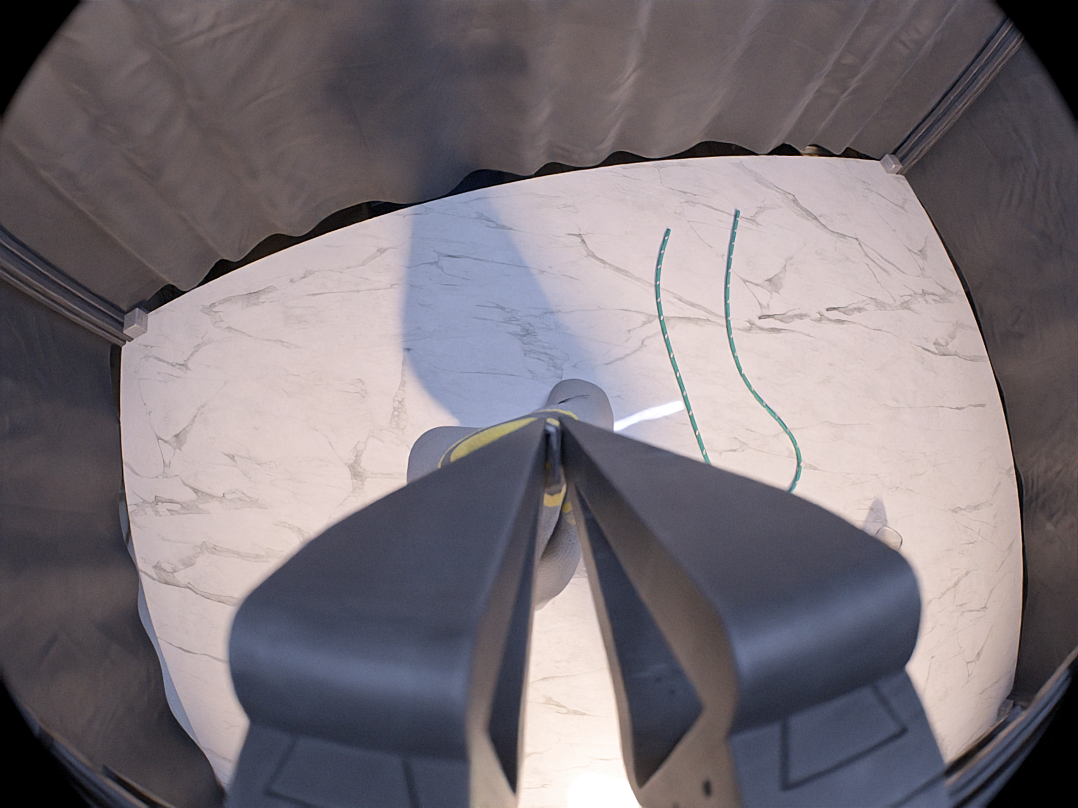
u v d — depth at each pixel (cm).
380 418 41.7
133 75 16.8
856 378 44.7
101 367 39.4
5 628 12.1
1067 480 31.2
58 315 30.6
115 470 37.3
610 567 7.0
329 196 43.9
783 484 41.7
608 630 6.3
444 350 43.4
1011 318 41.0
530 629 6.6
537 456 7.4
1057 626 26.9
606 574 6.9
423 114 34.8
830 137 51.2
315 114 32.2
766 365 44.5
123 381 41.1
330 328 43.6
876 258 49.1
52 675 15.5
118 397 119.1
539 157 46.7
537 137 42.8
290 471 40.1
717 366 44.2
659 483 5.3
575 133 43.9
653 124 44.4
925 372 45.6
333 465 40.5
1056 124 17.0
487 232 46.6
